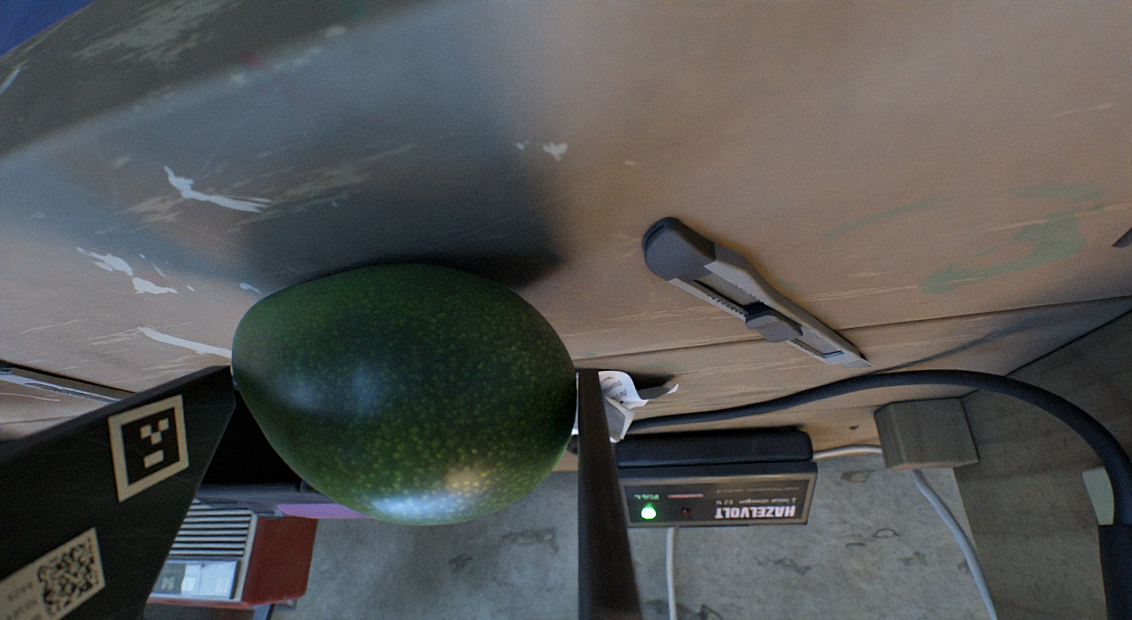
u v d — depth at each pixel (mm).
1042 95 73
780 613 515
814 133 79
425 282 95
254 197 92
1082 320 161
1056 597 205
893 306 147
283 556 514
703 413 286
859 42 64
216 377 106
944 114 76
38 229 100
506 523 638
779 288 134
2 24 179
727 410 279
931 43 64
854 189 93
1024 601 229
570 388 100
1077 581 191
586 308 144
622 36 63
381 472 83
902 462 264
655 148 82
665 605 550
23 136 81
